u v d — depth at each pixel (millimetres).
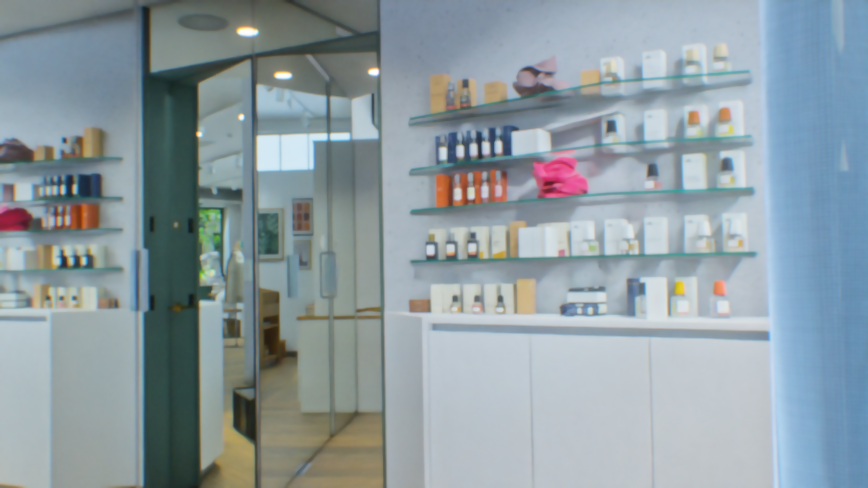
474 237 2945
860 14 513
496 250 2944
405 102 3233
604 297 2753
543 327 2665
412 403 2958
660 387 2409
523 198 2954
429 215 3163
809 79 464
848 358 501
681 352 2378
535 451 2619
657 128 2635
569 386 2562
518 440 2653
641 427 2437
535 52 2942
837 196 502
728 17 2593
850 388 500
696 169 2567
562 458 2569
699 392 2348
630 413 2455
